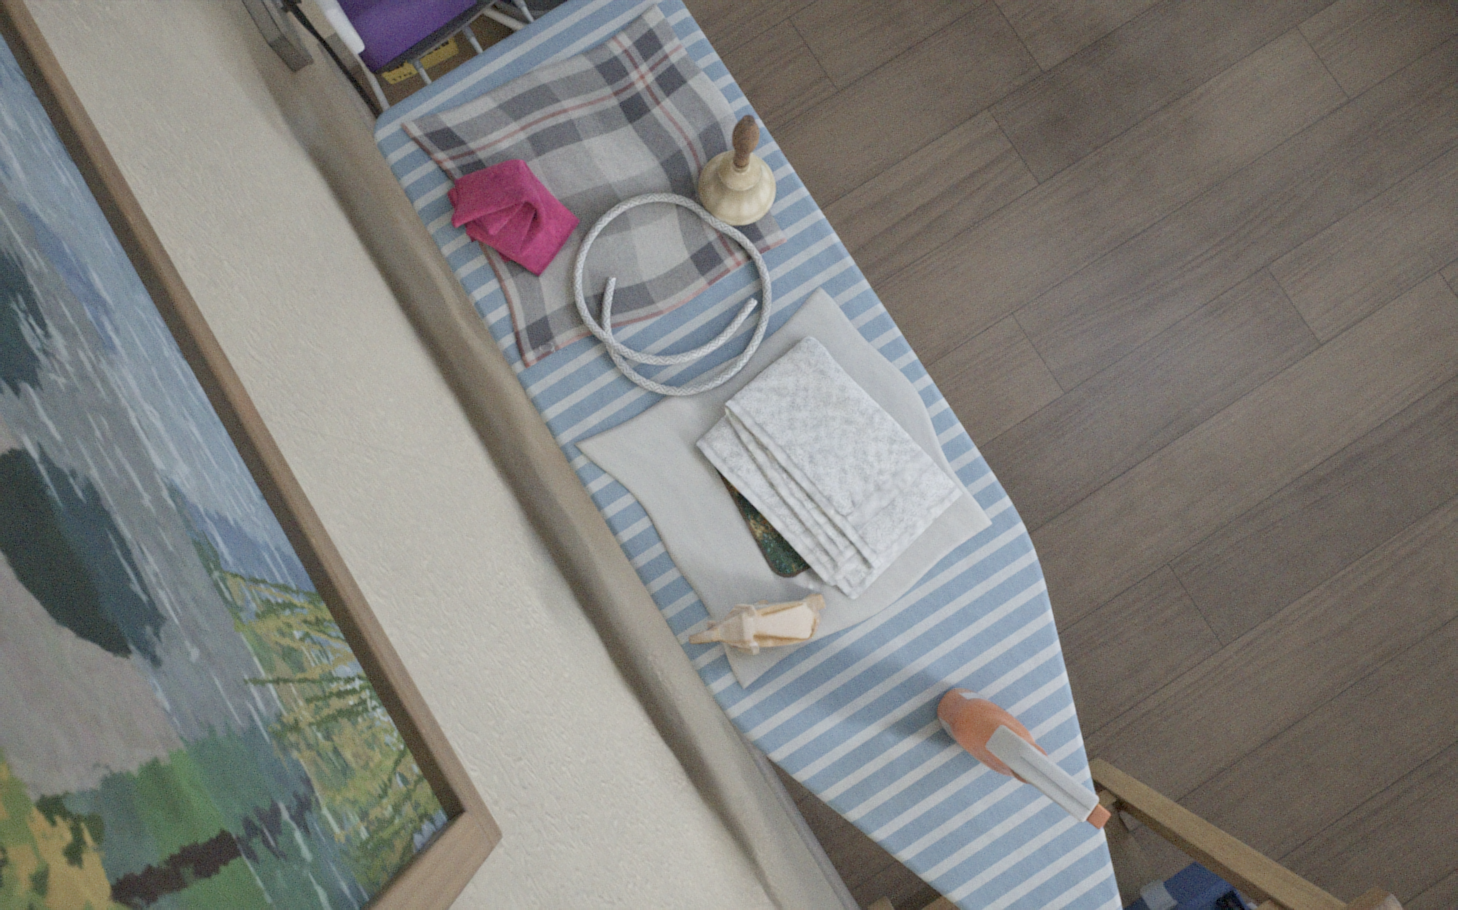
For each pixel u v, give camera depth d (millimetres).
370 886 325
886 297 1899
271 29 1271
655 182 1019
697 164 1020
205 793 274
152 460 354
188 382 422
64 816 222
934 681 968
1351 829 1793
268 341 581
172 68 739
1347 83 1931
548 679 735
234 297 569
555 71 1032
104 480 317
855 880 1795
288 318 647
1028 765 744
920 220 1913
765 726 966
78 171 441
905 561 978
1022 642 971
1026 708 964
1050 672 967
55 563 270
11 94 421
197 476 379
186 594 324
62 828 220
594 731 774
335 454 577
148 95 640
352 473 586
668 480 989
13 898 198
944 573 978
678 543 982
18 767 218
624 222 1016
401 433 752
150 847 242
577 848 571
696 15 1960
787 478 975
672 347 1003
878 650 971
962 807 956
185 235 551
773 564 979
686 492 988
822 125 1934
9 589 248
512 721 596
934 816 955
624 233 1014
